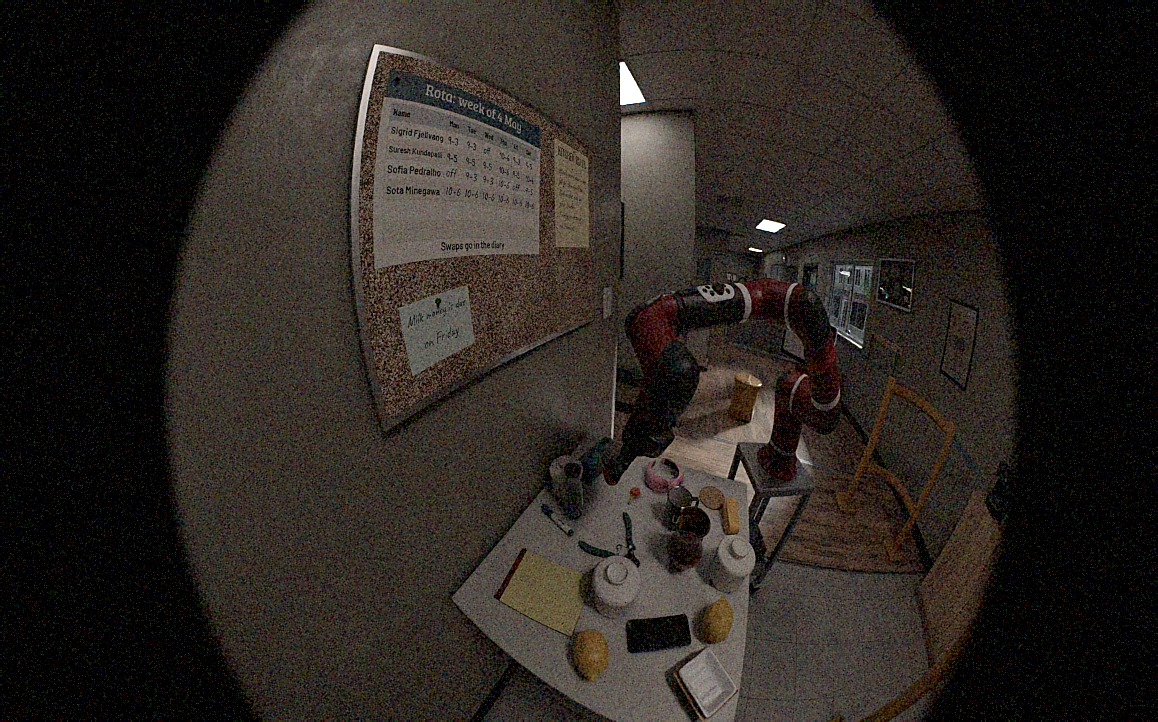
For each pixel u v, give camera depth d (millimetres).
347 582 241
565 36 423
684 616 463
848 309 2808
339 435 249
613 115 816
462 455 508
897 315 1371
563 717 658
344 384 252
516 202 483
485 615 463
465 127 307
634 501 795
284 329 145
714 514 724
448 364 421
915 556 585
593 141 733
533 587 538
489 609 478
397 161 226
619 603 441
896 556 718
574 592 534
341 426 252
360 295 243
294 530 159
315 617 157
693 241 1925
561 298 732
